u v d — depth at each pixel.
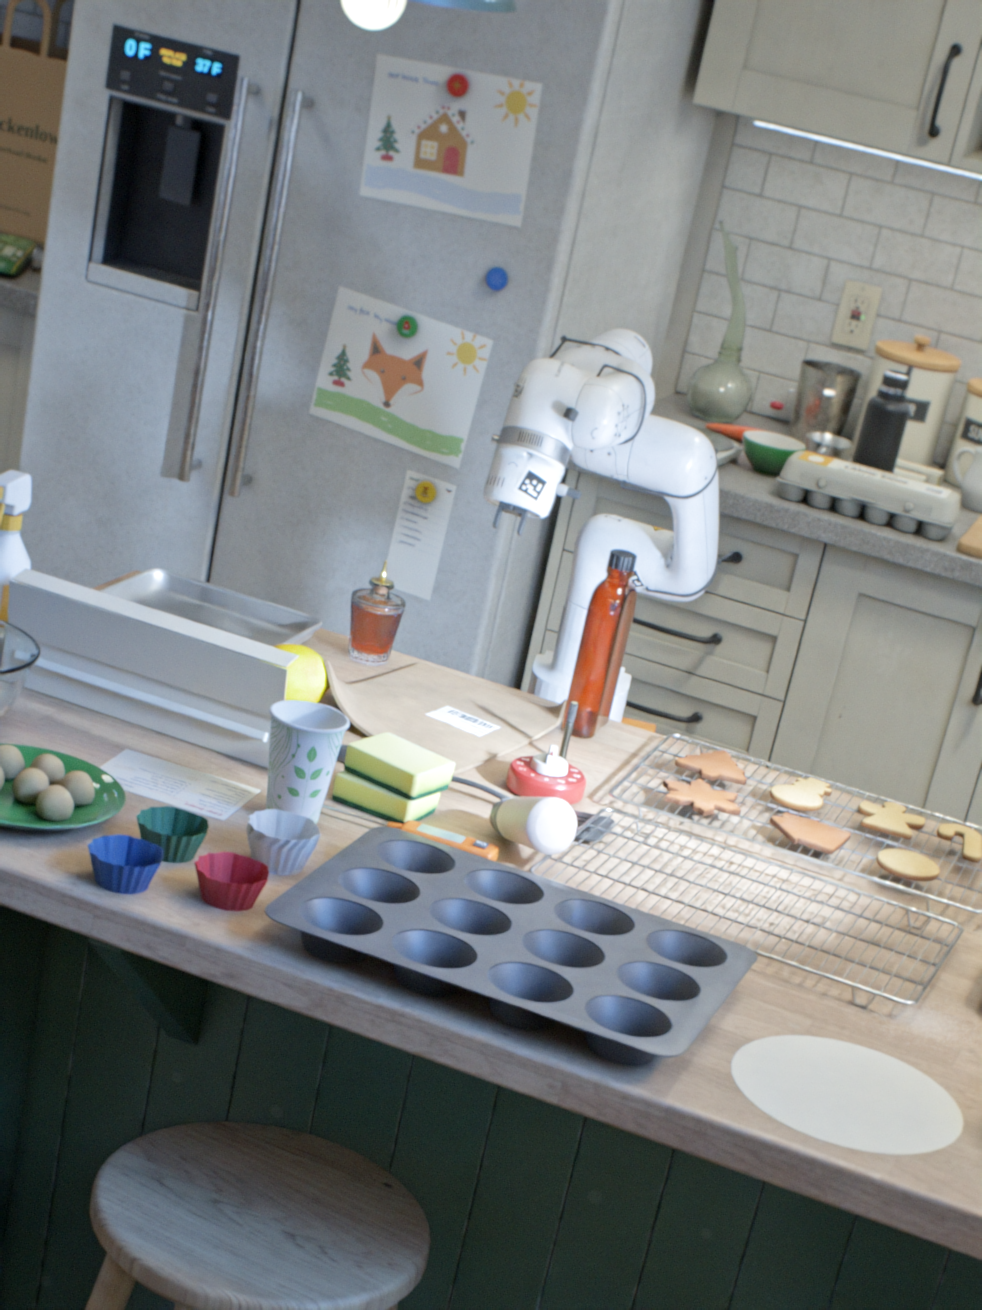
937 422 4.502
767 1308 2.485
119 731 2.678
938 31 4.103
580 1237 2.538
